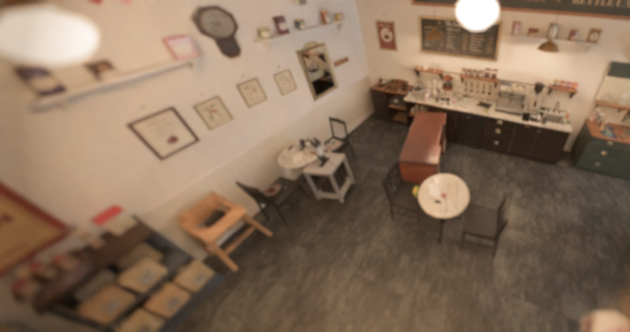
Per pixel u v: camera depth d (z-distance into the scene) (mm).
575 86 3590
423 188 2726
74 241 1653
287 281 2446
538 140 3858
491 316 2228
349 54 4380
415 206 2824
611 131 3595
